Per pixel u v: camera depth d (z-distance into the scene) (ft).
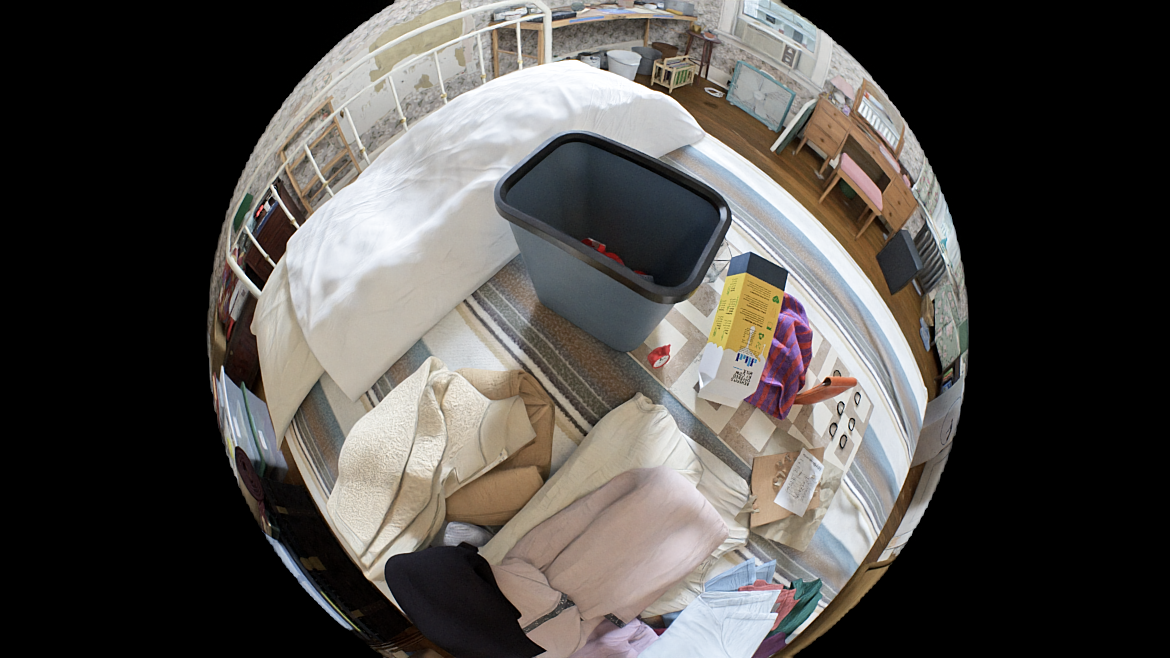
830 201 5.758
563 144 1.472
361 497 1.453
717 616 1.323
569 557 1.392
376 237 1.845
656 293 1.140
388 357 1.958
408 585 1.124
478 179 1.997
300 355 1.582
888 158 3.501
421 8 2.219
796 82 5.116
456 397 1.696
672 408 1.977
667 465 1.760
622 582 1.371
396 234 1.923
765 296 1.710
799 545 1.597
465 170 2.023
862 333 2.208
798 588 1.354
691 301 2.220
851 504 1.668
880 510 1.567
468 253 2.079
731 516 1.689
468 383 1.751
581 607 1.330
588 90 2.232
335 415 1.838
